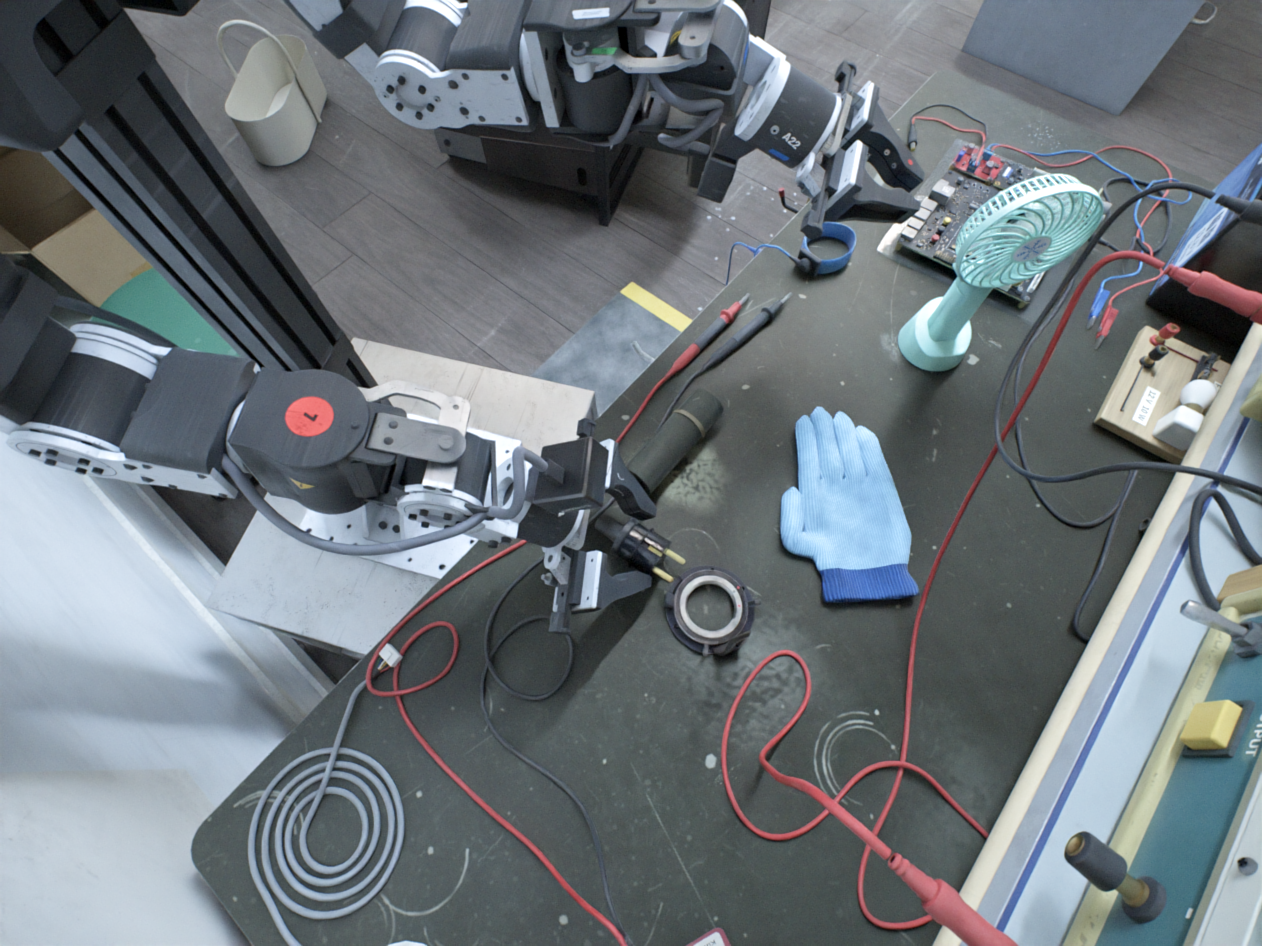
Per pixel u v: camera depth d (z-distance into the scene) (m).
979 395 0.626
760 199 1.771
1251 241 0.570
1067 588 0.541
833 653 0.521
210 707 0.760
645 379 0.641
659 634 0.530
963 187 0.726
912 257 0.705
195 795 0.579
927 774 0.476
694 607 0.539
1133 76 1.803
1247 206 0.315
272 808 0.475
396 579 0.828
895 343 0.654
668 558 0.559
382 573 0.831
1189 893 0.176
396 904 0.451
